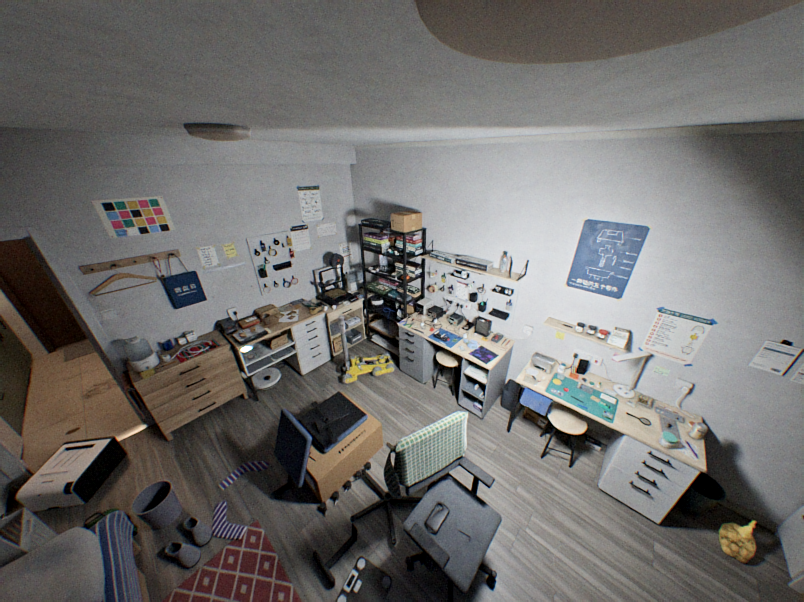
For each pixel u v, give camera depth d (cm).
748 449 201.0
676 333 205.4
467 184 274.2
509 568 188.1
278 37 47.4
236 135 163.8
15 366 327.2
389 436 278.4
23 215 194.1
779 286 165.5
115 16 40.5
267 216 316.3
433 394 328.6
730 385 195.5
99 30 44.8
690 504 214.1
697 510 212.6
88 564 146.1
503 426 288.9
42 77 70.0
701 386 206.5
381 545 199.4
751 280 172.0
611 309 228.3
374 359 367.0
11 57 56.5
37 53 54.4
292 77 69.9
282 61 58.7
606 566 189.1
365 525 210.3
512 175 243.5
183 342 284.5
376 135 225.9
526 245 256.4
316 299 371.0
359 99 94.7
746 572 186.3
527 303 275.4
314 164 339.4
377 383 344.9
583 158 206.4
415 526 154.4
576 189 215.9
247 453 262.2
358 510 219.4
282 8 38.4
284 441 227.6
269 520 213.2
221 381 290.9
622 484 216.6
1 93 86.4
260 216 310.7
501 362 284.8
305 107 108.8
